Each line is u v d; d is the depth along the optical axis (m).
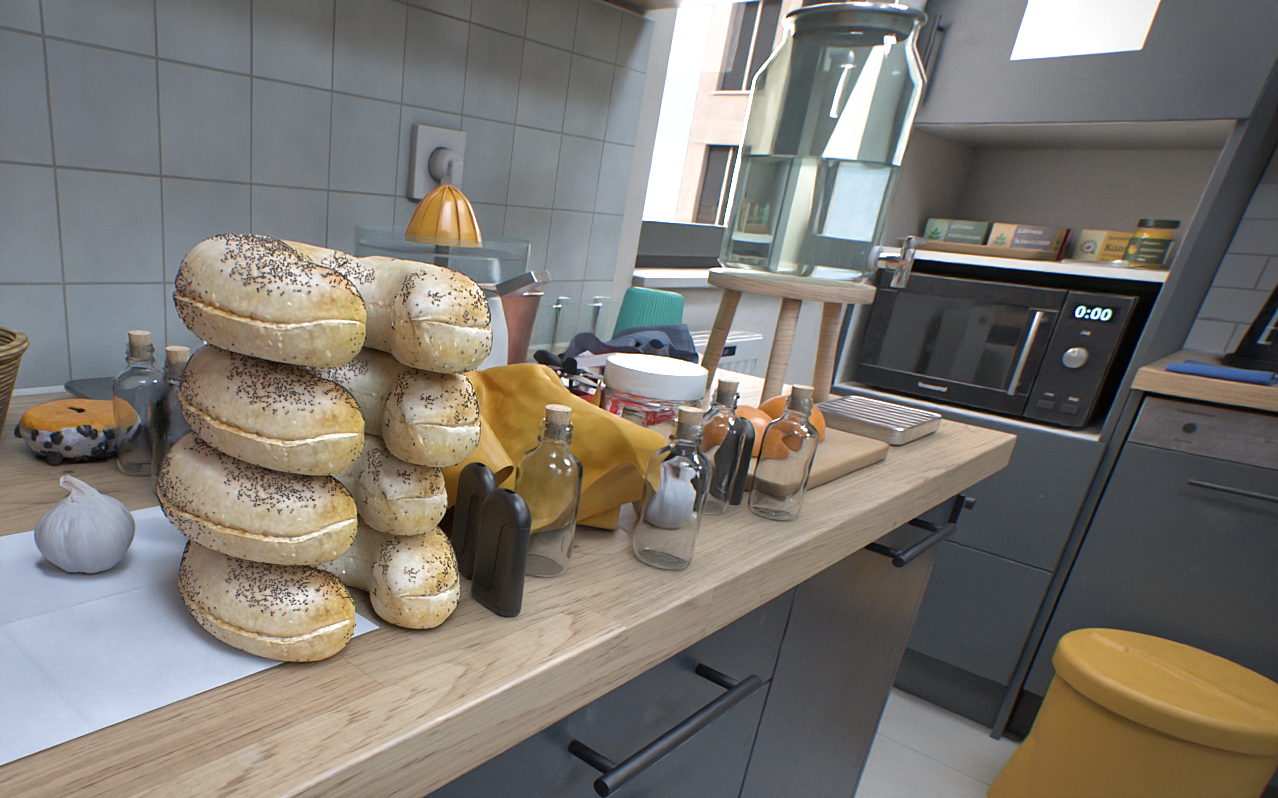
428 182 1.023
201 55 0.797
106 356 0.828
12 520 0.515
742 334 1.586
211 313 0.335
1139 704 1.503
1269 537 1.638
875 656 1.046
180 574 0.415
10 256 0.739
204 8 0.785
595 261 1.318
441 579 0.426
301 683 0.378
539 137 1.144
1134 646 1.661
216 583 0.387
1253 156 1.757
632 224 1.370
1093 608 1.852
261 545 0.364
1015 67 1.753
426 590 0.420
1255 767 1.480
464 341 0.370
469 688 0.387
